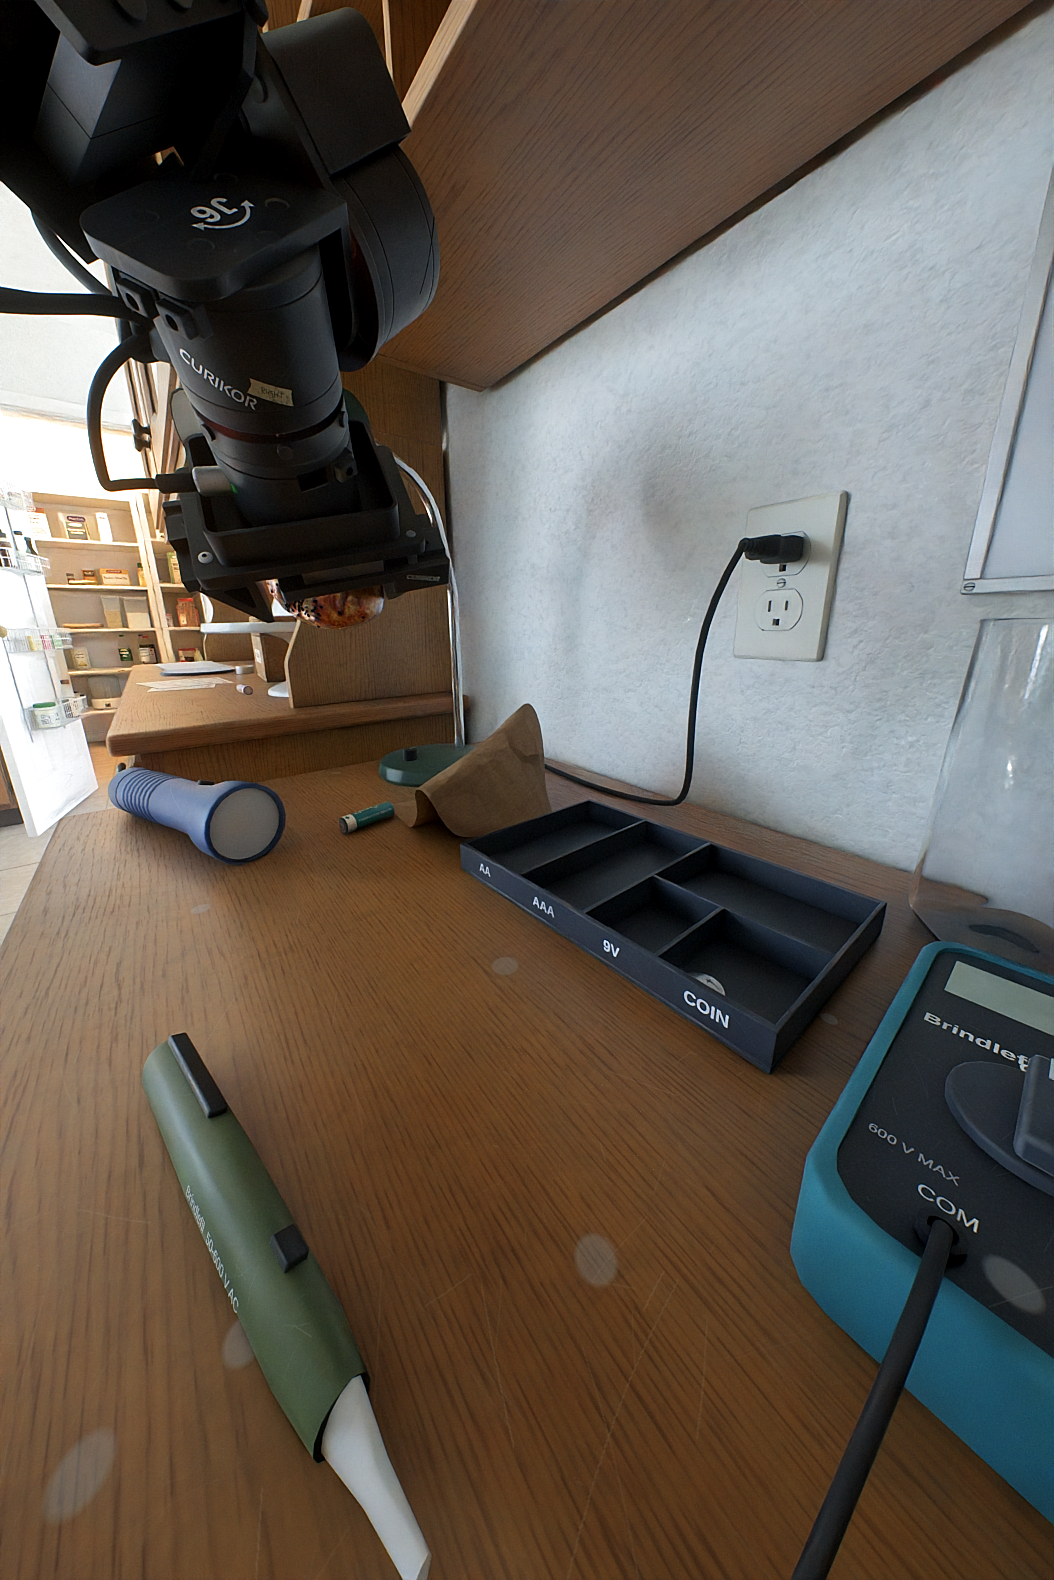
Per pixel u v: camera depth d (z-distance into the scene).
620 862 0.338
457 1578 0.087
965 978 0.183
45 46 0.128
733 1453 0.099
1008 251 0.255
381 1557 0.089
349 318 0.183
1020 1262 0.103
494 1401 0.107
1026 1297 0.098
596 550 0.514
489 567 0.673
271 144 0.155
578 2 0.225
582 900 0.293
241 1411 0.106
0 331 2.364
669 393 0.419
